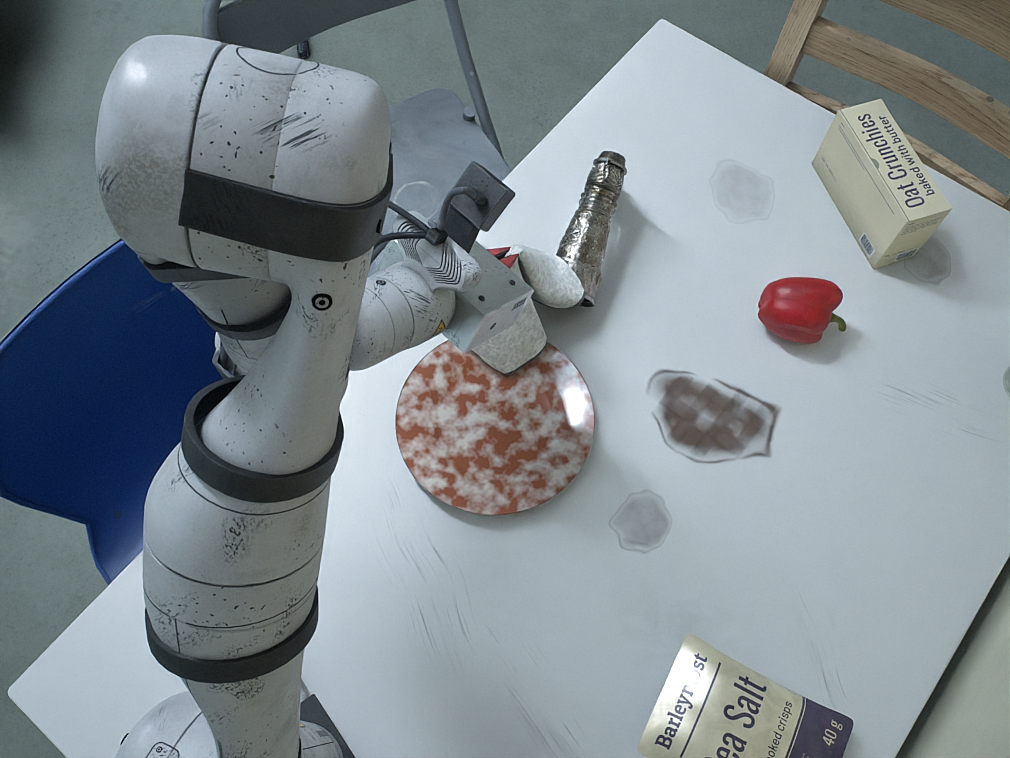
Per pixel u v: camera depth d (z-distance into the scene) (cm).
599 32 223.1
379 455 99.8
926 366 103.7
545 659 90.4
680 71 122.8
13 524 171.5
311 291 34.8
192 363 124.6
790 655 90.3
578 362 104.4
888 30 222.4
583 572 94.1
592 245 102.2
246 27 131.7
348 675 89.9
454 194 70.0
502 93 215.1
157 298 112.7
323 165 32.3
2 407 101.0
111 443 119.4
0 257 196.9
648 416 101.4
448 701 88.8
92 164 207.4
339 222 33.0
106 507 121.2
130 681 89.9
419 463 97.4
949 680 91.1
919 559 94.3
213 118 31.5
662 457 99.3
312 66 34.0
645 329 106.1
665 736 84.5
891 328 105.8
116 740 87.6
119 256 104.6
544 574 94.0
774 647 90.7
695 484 98.0
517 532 95.9
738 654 90.4
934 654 90.2
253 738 48.7
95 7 228.3
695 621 91.8
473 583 93.7
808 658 90.2
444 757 86.7
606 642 91.0
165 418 125.3
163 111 31.3
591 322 106.6
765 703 84.5
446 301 76.4
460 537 95.8
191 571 41.5
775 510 96.7
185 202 32.1
